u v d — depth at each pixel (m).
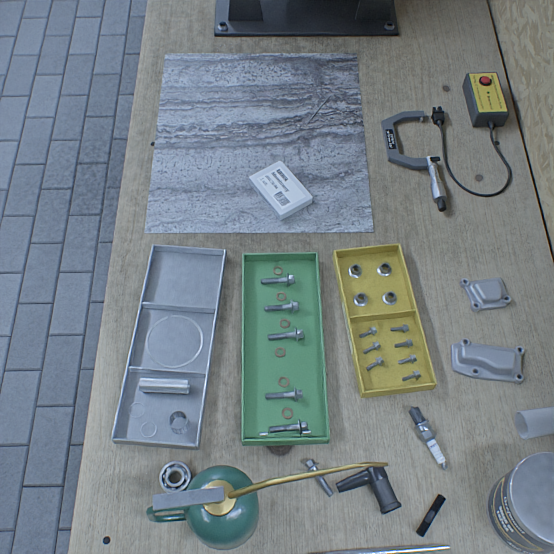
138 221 0.903
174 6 1.130
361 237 0.889
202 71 1.048
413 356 0.787
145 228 0.896
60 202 1.981
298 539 0.696
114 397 0.775
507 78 1.056
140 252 0.877
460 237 0.889
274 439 0.730
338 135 0.980
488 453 0.741
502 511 0.662
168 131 0.984
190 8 1.127
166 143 0.972
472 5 1.130
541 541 0.622
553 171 0.883
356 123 0.992
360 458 0.739
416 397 0.775
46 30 2.373
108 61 2.288
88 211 1.965
